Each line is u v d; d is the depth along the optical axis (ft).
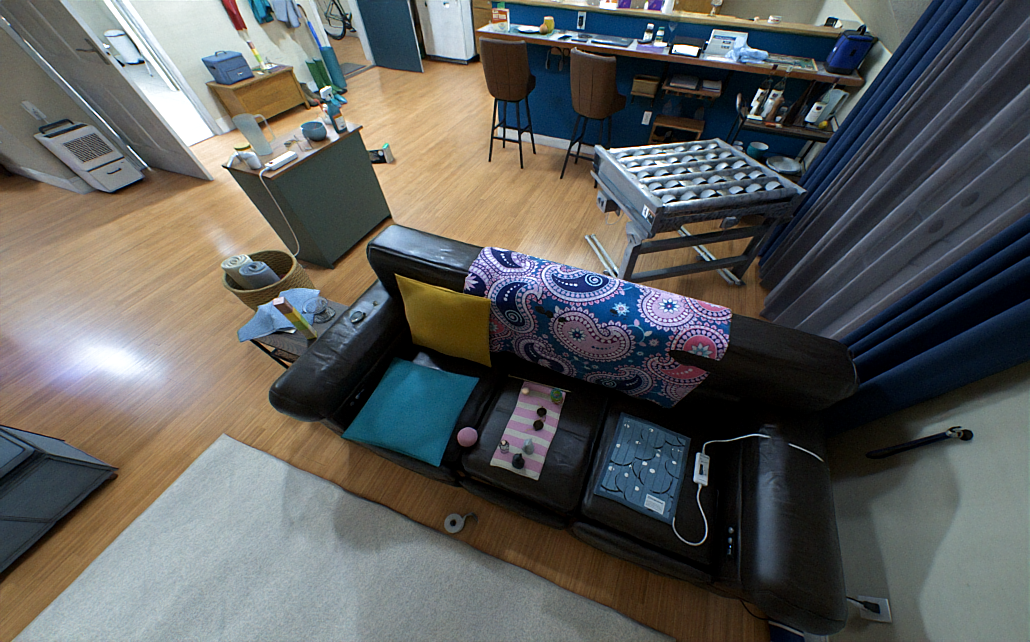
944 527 3.318
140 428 5.853
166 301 7.616
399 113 14.234
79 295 7.660
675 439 4.473
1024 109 3.531
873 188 5.432
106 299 7.608
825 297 5.942
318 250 7.865
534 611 4.481
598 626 4.399
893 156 5.475
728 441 4.495
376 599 4.518
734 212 6.243
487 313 4.293
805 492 3.435
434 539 4.937
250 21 12.368
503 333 4.744
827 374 3.491
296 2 13.515
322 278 8.184
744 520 3.565
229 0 11.387
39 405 6.059
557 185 11.053
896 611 3.470
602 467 4.289
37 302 7.505
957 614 2.998
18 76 8.475
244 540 4.884
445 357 5.223
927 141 4.723
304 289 5.693
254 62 12.886
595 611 4.488
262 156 6.758
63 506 4.812
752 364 3.627
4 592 4.480
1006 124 3.661
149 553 4.761
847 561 4.180
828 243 5.964
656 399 4.672
